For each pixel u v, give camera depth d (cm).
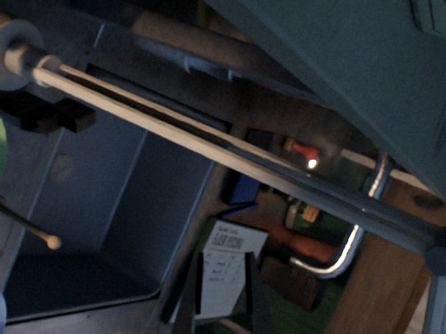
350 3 23.5
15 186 57.4
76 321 76.5
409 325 145.9
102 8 52.7
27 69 44.5
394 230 31.0
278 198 126.3
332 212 32.8
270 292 150.3
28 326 67.9
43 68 44.6
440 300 30.5
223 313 121.5
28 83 53.6
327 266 64.1
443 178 86.0
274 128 108.8
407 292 148.1
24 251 84.2
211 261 104.7
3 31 45.3
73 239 93.4
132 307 88.5
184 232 93.9
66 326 75.1
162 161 96.9
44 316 71.0
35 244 85.8
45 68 44.8
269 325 18.6
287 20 19.1
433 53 42.4
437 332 31.1
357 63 27.4
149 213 96.8
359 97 30.0
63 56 56.1
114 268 96.6
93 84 44.2
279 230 135.9
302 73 25.6
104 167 92.9
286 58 23.3
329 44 23.3
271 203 123.8
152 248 95.8
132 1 61.4
